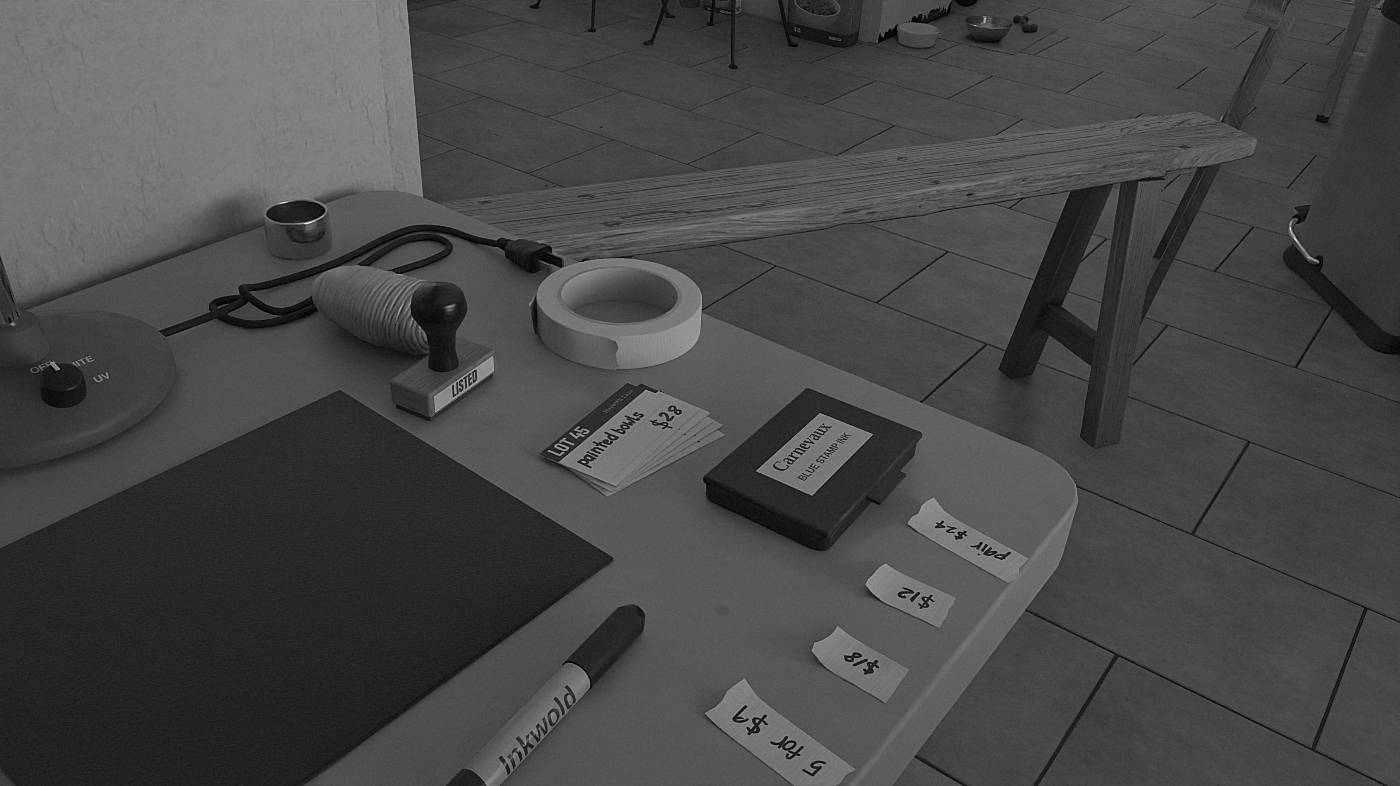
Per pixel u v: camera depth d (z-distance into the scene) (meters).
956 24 4.296
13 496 0.581
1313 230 2.566
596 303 0.783
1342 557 1.754
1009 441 0.666
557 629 0.521
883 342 2.243
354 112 0.919
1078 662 1.539
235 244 0.831
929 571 0.567
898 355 2.204
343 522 0.572
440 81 3.448
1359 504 1.871
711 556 0.568
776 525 0.582
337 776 0.448
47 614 0.509
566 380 0.698
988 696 1.480
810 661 0.512
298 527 0.567
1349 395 2.160
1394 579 1.716
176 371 0.685
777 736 0.474
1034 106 3.522
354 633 0.508
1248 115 3.550
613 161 2.972
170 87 0.787
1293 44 4.291
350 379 0.687
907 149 1.716
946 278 2.493
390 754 0.458
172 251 0.834
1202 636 1.593
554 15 4.128
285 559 0.547
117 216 0.790
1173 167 1.783
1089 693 1.493
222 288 0.775
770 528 0.586
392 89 0.937
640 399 0.678
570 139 3.090
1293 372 2.223
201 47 0.794
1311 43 4.317
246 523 0.567
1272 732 1.452
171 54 0.779
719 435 0.656
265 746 0.454
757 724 0.479
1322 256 2.525
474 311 0.765
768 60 3.791
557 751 0.463
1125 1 4.738
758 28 4.115
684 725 0.477
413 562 0.549
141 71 0.766
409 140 0.965
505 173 2.869
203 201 0.839
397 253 0.832
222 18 0.799
